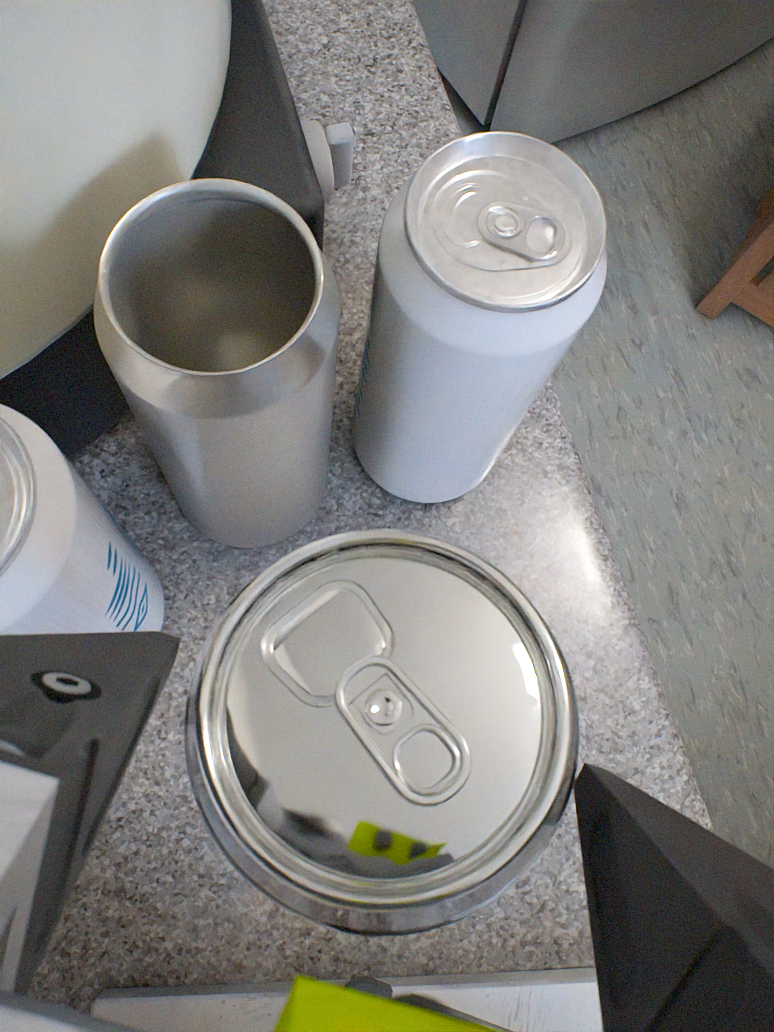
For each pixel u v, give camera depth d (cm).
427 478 33.9
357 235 41.3
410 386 27.0
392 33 44.8
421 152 42.9
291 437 25.3
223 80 29.7
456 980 31.8
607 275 143.4
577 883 34.0
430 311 23.1
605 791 13.1
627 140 151.2
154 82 23.7
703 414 137.6
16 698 9.1
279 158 30.6
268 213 24.1
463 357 23.8
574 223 23.3
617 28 123.6
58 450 21.9
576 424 135.6
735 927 9.2
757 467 135.7
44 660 10.5
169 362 31.0
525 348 23.4
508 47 129.3
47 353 27.7
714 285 136.8
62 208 23.0
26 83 19.1
